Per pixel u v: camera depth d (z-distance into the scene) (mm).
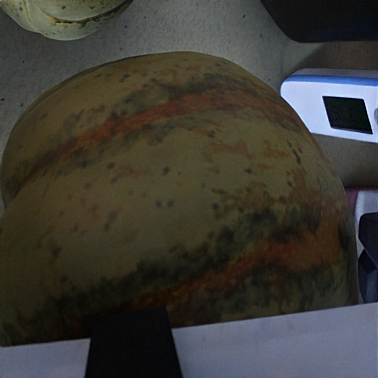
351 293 103
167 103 89
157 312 51
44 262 69
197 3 338
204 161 80
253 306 77
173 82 93
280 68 393
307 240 88
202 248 74
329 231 95
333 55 437
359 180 466
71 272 69
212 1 346
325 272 90
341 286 94
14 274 69
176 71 96
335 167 442
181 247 73
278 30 391
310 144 106
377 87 311
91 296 69
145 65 95
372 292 101
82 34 231
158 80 92
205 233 75
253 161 85
